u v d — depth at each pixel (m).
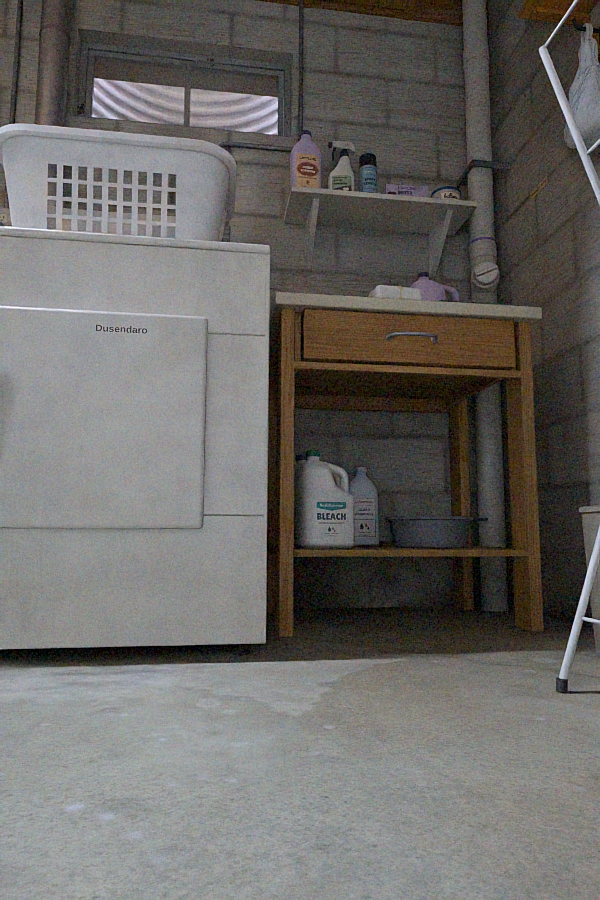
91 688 1.033
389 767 0.692
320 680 1.095
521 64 2.197
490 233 2.220
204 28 2.314
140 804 0.596
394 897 0.446
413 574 2.171
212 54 2.362
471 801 0.606
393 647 1.409
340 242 2.286
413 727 0.834
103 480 1.248
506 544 2.232
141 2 2.290
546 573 1.960
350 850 0.512
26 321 1.265
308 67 2.356
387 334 1.660
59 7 2.137
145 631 1.251
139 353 1.290
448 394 2.118
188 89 2.343
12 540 1.236
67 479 1.238
